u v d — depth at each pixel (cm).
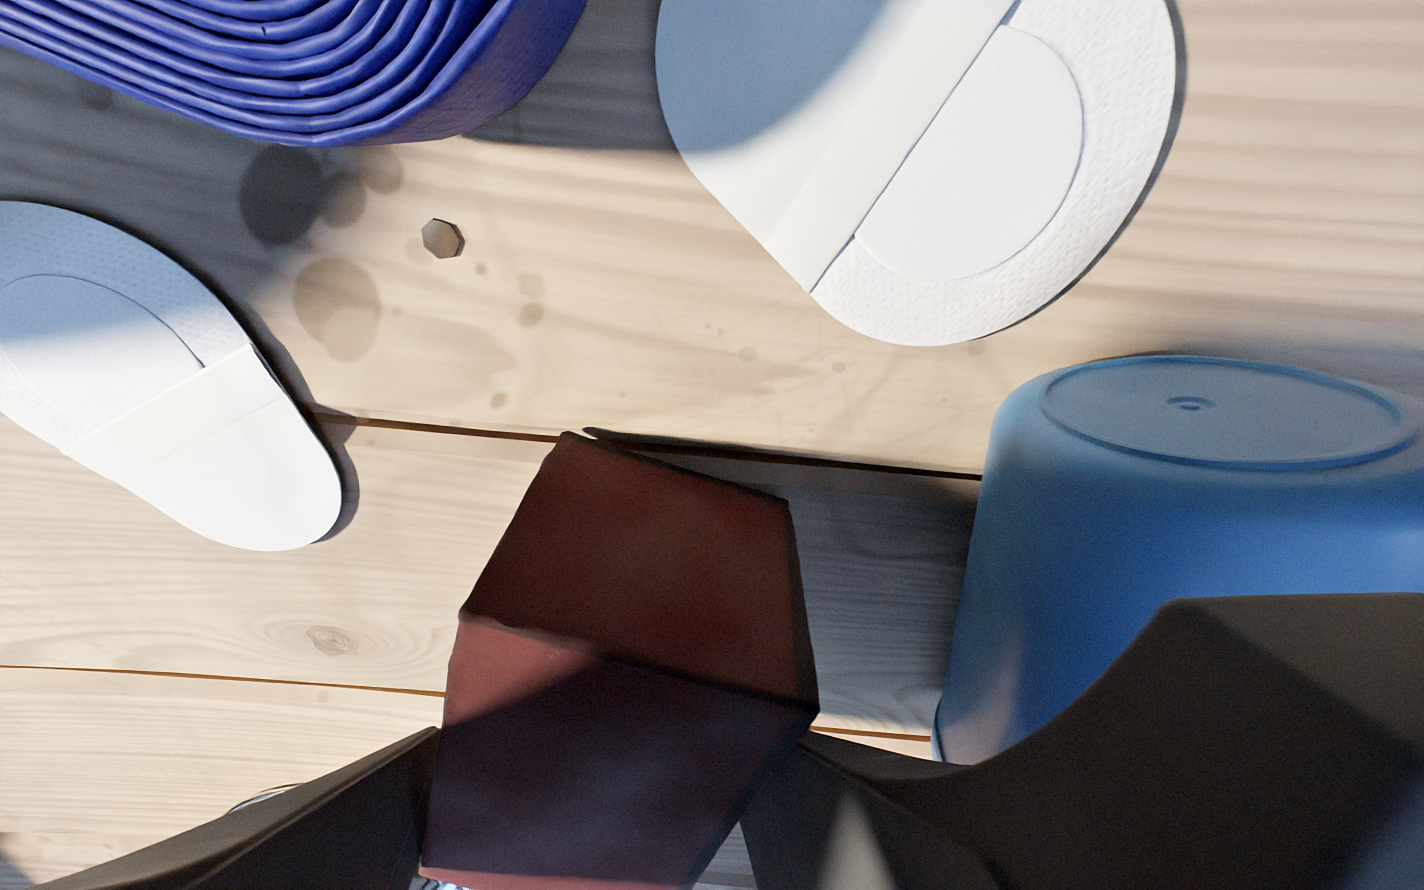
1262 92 8.3
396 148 9.1
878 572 13.2
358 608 14.7
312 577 14.2
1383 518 5.9
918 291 9.6
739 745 8.1
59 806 20.0
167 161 9.4
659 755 8.3
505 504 12.7
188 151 9.3
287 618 15.0
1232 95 8.3
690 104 8.4
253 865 5.8
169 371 11.0
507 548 8.2
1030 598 8.3
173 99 6.1
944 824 5.2
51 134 9.3
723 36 8.0
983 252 9.2
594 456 11.0
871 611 13.9
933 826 5.3
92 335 10.7
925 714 15.8
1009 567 8.7
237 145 9.2
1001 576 8.9
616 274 10.0
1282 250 9.3
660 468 11.5
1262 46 8.0
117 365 11.0
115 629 15.4
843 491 12.1
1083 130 8.3
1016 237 9.1
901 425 11.3
